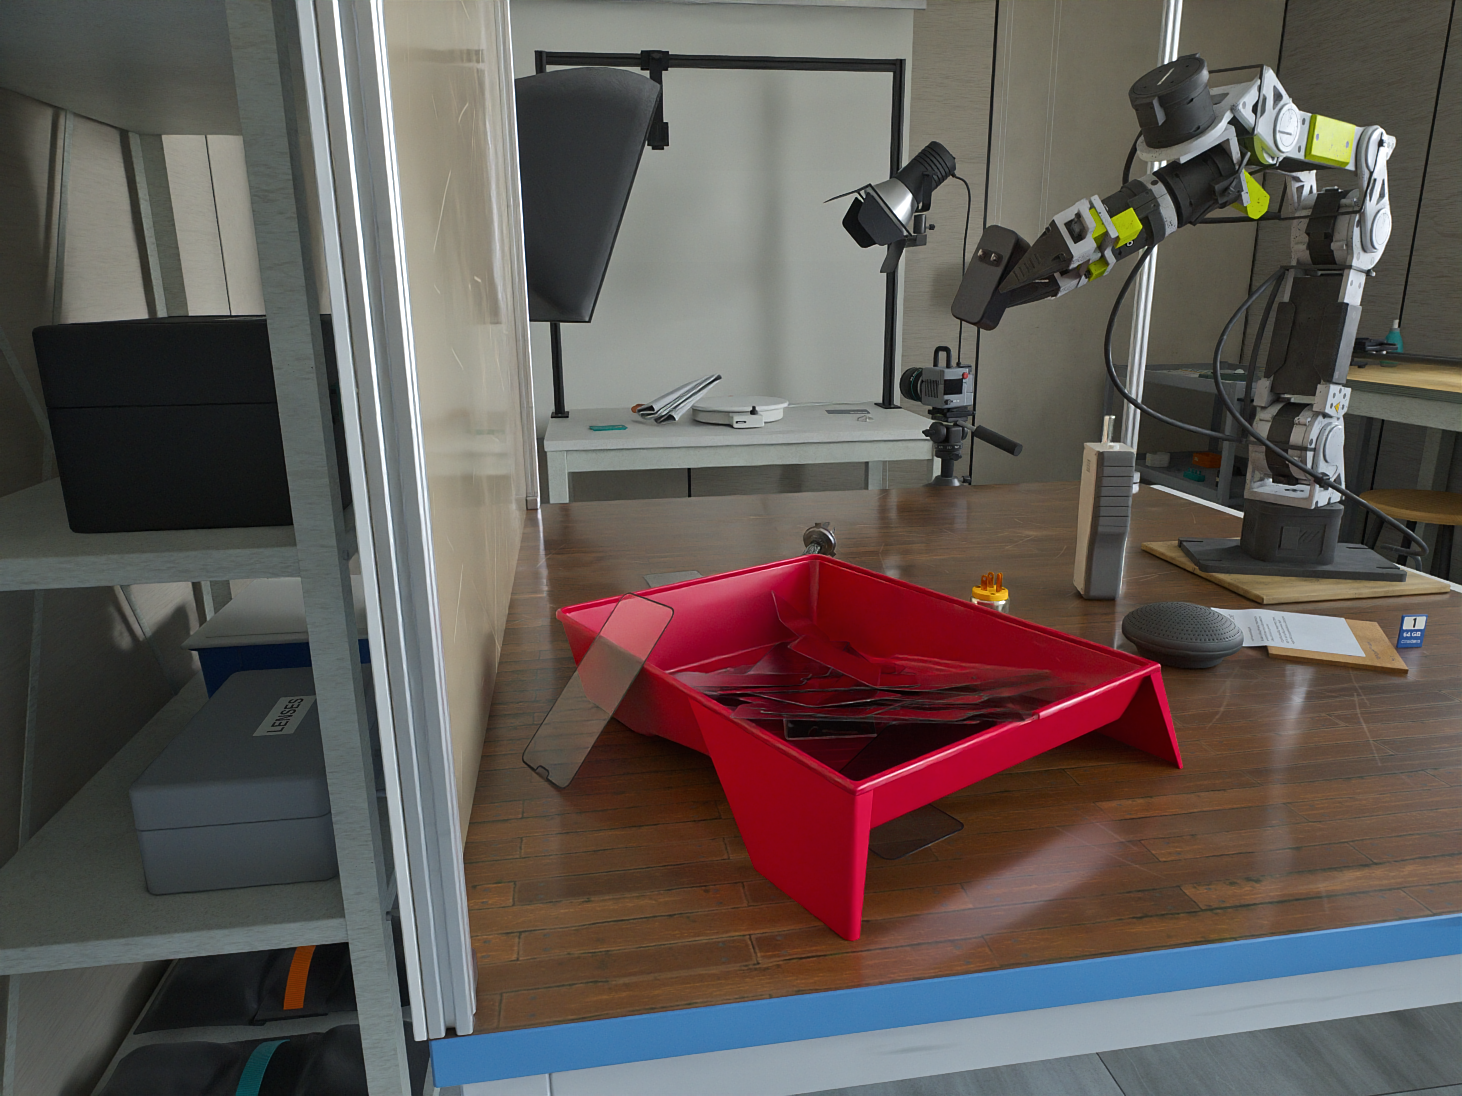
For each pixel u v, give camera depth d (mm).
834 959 488
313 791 1033
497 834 603
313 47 330
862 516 1420
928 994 476
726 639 882
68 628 1288
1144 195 852
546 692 814
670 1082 477
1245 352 3594
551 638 939
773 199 3154
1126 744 712
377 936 1010
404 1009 1401
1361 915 518
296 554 899
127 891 1050
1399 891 538
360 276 351
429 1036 438
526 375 1456
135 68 1073
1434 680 820
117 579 882
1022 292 946
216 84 1160
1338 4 3081
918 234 2714
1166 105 809
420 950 426
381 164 343
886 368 3052
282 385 857
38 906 1026
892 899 535
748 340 3259
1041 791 648
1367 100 2986
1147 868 561
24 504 1086
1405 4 2833
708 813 625
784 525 1372
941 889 544
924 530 1336
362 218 350
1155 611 868
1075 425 3592
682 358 3242
